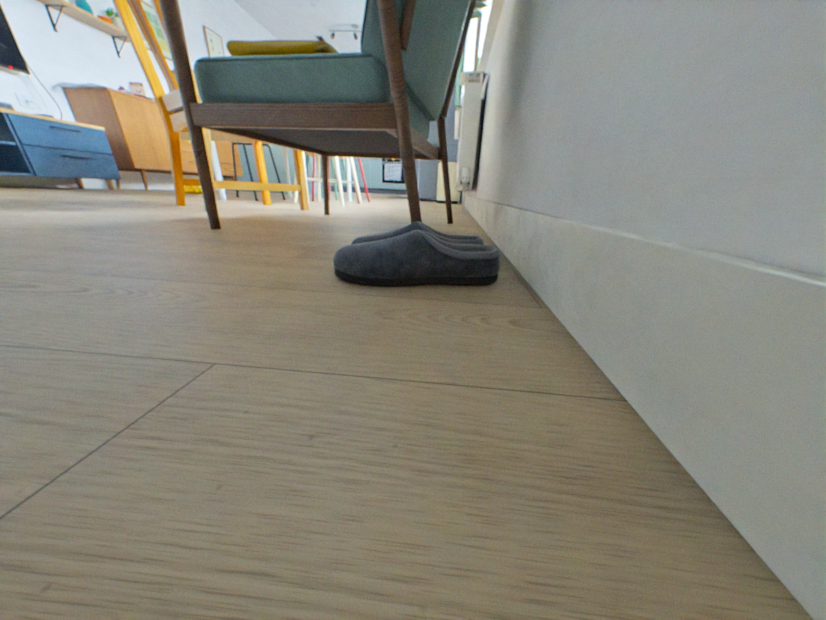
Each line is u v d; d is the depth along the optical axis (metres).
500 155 0.958
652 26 0.235
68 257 0.490
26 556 0.110
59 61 2.439
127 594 0.101
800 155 0.128
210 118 0.719
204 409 0.182
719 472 0.138
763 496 0.120
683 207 0.189
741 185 0.153
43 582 0.103
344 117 0.654
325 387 0.206
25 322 0.275
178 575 0.106
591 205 0.311
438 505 0.133
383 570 0.109
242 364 0.228
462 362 0.245
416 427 0.175
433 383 0.216
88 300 0.329
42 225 0.761
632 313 0.208
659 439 0.176
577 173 0.353
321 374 0.220
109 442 0.156
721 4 0.174
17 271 0.411
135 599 0.100
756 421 0.124
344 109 0.647
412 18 0.586
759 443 0.122
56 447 0.152
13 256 0.480
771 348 0.120
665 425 0.172
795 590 0.108
